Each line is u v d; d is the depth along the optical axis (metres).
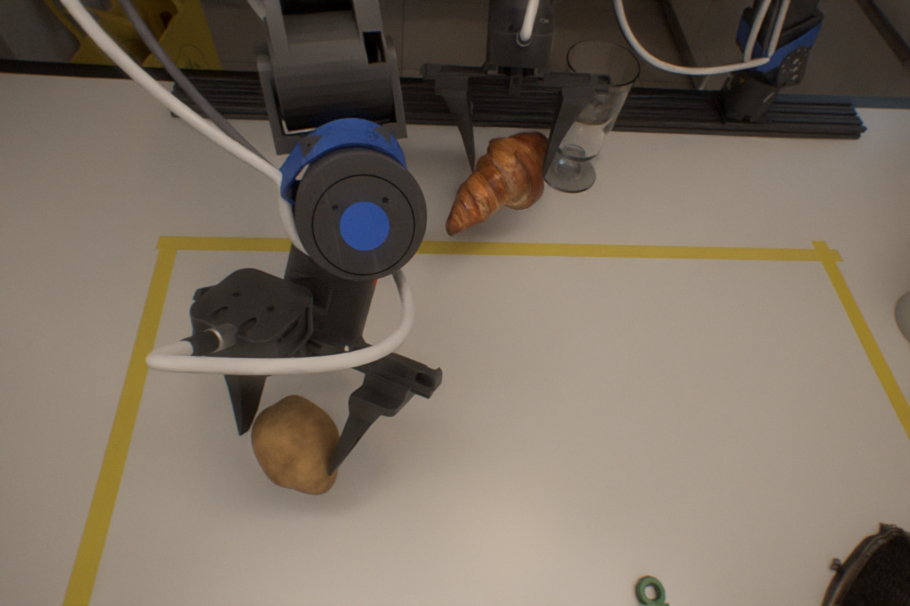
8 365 0.499
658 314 0.590
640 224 0.656
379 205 0.258
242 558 0.433
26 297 0.535
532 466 0.493
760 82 0.687
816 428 0.536
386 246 0.265
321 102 0.293
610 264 0.620
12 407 0.479
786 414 0.541
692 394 0.544
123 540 0.433
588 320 0.579
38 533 0.431
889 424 0.546
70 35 1.403
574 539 0.463
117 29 1.470
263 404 0.500
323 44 0.282
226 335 0.246
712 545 0.470
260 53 0.288
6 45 1.196
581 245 0.631
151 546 0.432
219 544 0.437
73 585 0.414
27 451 0.461
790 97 0.820
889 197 0.720
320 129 0.275
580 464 0.497
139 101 0.690
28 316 0.525
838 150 0.761
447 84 0.480
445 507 0.468
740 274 0.629
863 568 0.470
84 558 0.424
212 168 0.643
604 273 0.613
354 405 0.327
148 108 0.685
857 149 0.766
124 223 0.591
